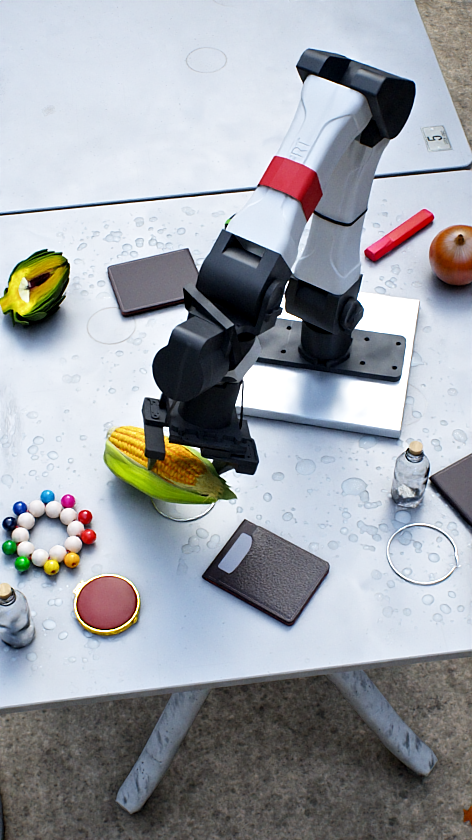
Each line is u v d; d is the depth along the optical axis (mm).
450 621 1354
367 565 1398
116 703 2092
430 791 1992
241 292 1188
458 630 1347
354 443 1500
